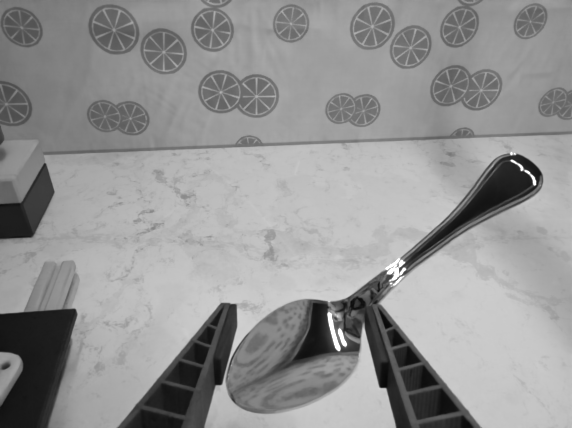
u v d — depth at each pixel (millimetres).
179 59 462
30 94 463
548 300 340
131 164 488
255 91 489
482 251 383
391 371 120
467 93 520
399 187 461
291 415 264
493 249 386
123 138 501
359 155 512
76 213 416
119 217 412
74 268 335
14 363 250
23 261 363
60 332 274
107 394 272
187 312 324
